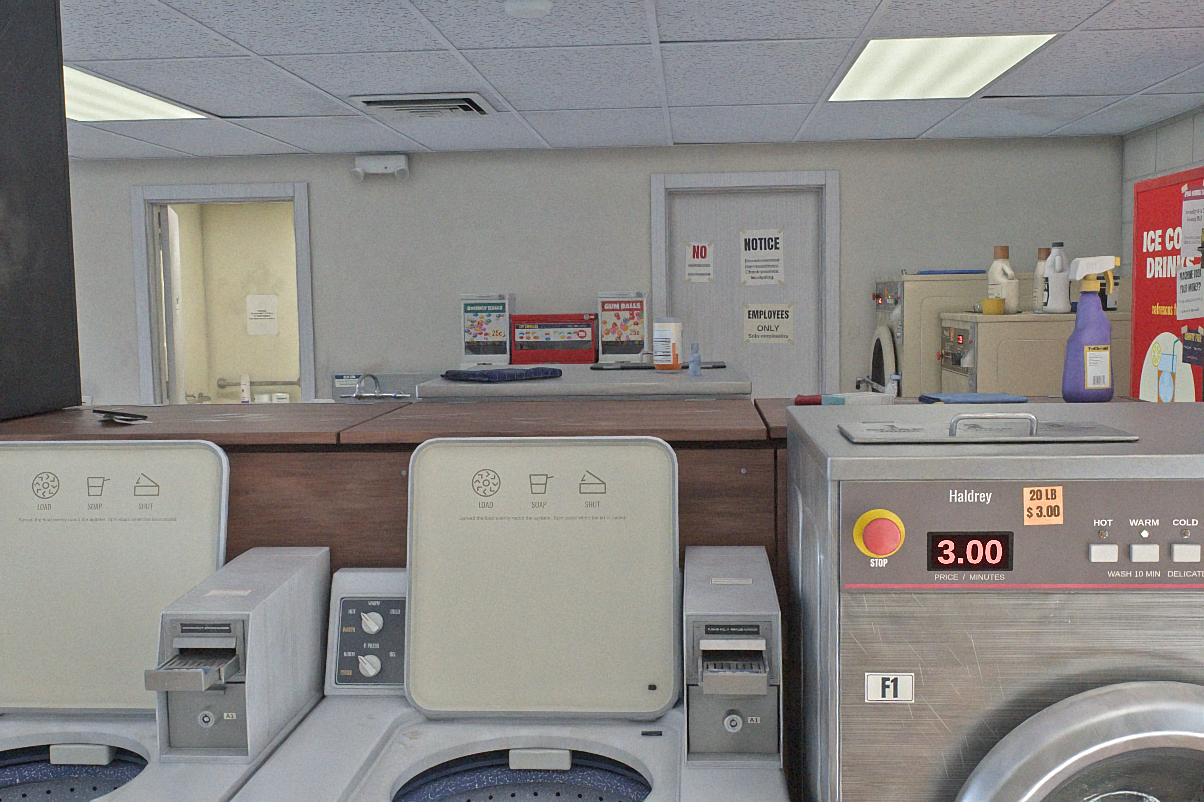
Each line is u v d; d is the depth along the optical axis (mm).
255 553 1874
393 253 6157
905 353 5220
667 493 1799
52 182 2298
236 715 1592
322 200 6157
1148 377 3733
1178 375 3502
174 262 6681
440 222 6127
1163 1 3145
